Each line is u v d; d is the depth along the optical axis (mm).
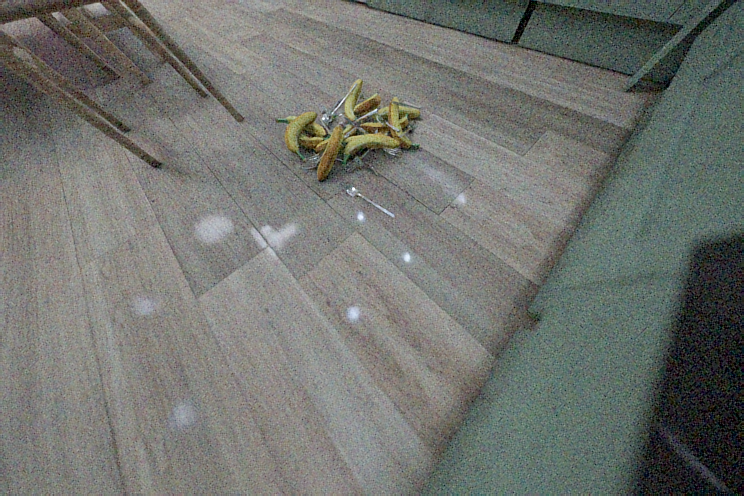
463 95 695
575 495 92
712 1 492
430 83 745
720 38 368
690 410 66
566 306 186
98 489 256
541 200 459
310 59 887
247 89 770
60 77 510
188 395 302
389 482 251
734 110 205
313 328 342
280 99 724
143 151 528
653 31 630
